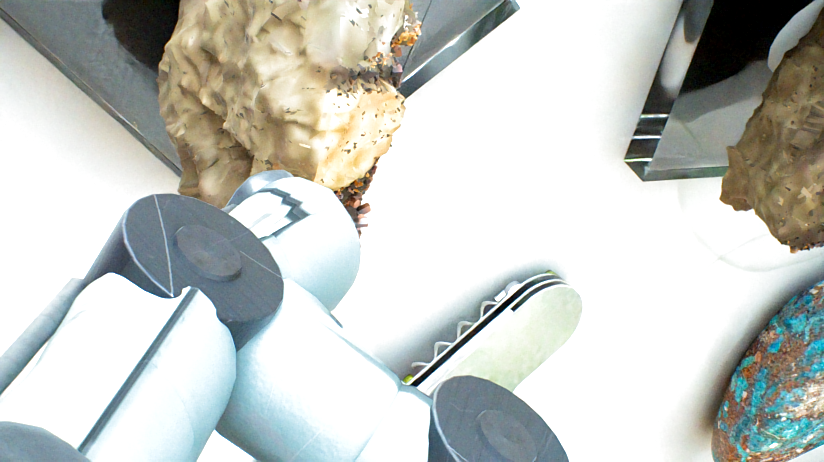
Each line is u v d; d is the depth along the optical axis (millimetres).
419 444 108
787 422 366
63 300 104
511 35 268
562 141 294
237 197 131
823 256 367
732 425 378
